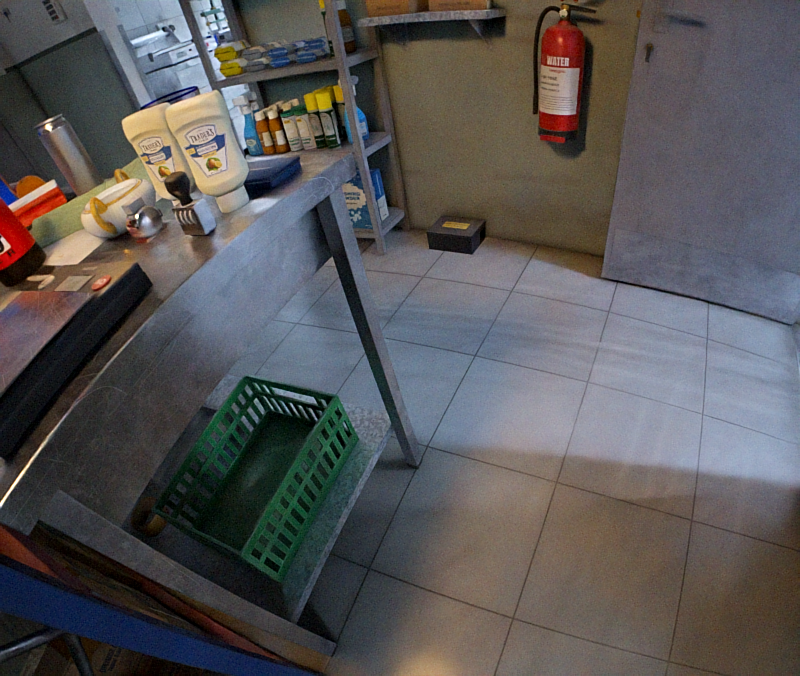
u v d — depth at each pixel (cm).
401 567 109.3
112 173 185.3
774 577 108.9
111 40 117.4
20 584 24.6
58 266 41.6
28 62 120.9
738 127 104.1
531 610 104.7
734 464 126.8
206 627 85.3
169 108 30.7
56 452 26.9
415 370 142.9
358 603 104.2
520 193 163.8
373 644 99.3
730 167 116.2
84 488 34.3
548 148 143.2
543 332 152.9
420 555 111.1
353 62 110.2
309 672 83.6
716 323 160.0
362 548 111.5
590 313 159.2
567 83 108.8
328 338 151.7
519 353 147.3
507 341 150.2
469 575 108.8
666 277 161.3
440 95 132.5
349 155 51.8
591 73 114.2
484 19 102.5
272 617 69.8
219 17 215.9
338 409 92.3
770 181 115.5
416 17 95.1
